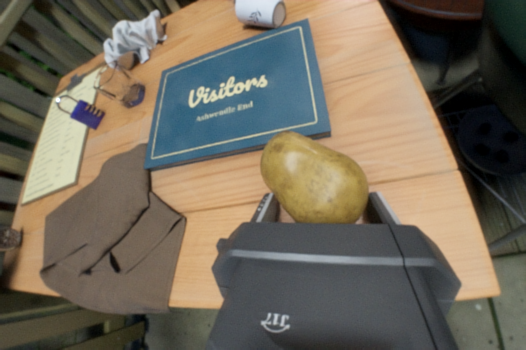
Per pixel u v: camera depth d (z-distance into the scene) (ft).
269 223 0.374
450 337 0.181
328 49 0.853
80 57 2.979
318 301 0.239
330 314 0.223
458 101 2.755
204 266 0.731
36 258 1.086
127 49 1.286
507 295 1.961
